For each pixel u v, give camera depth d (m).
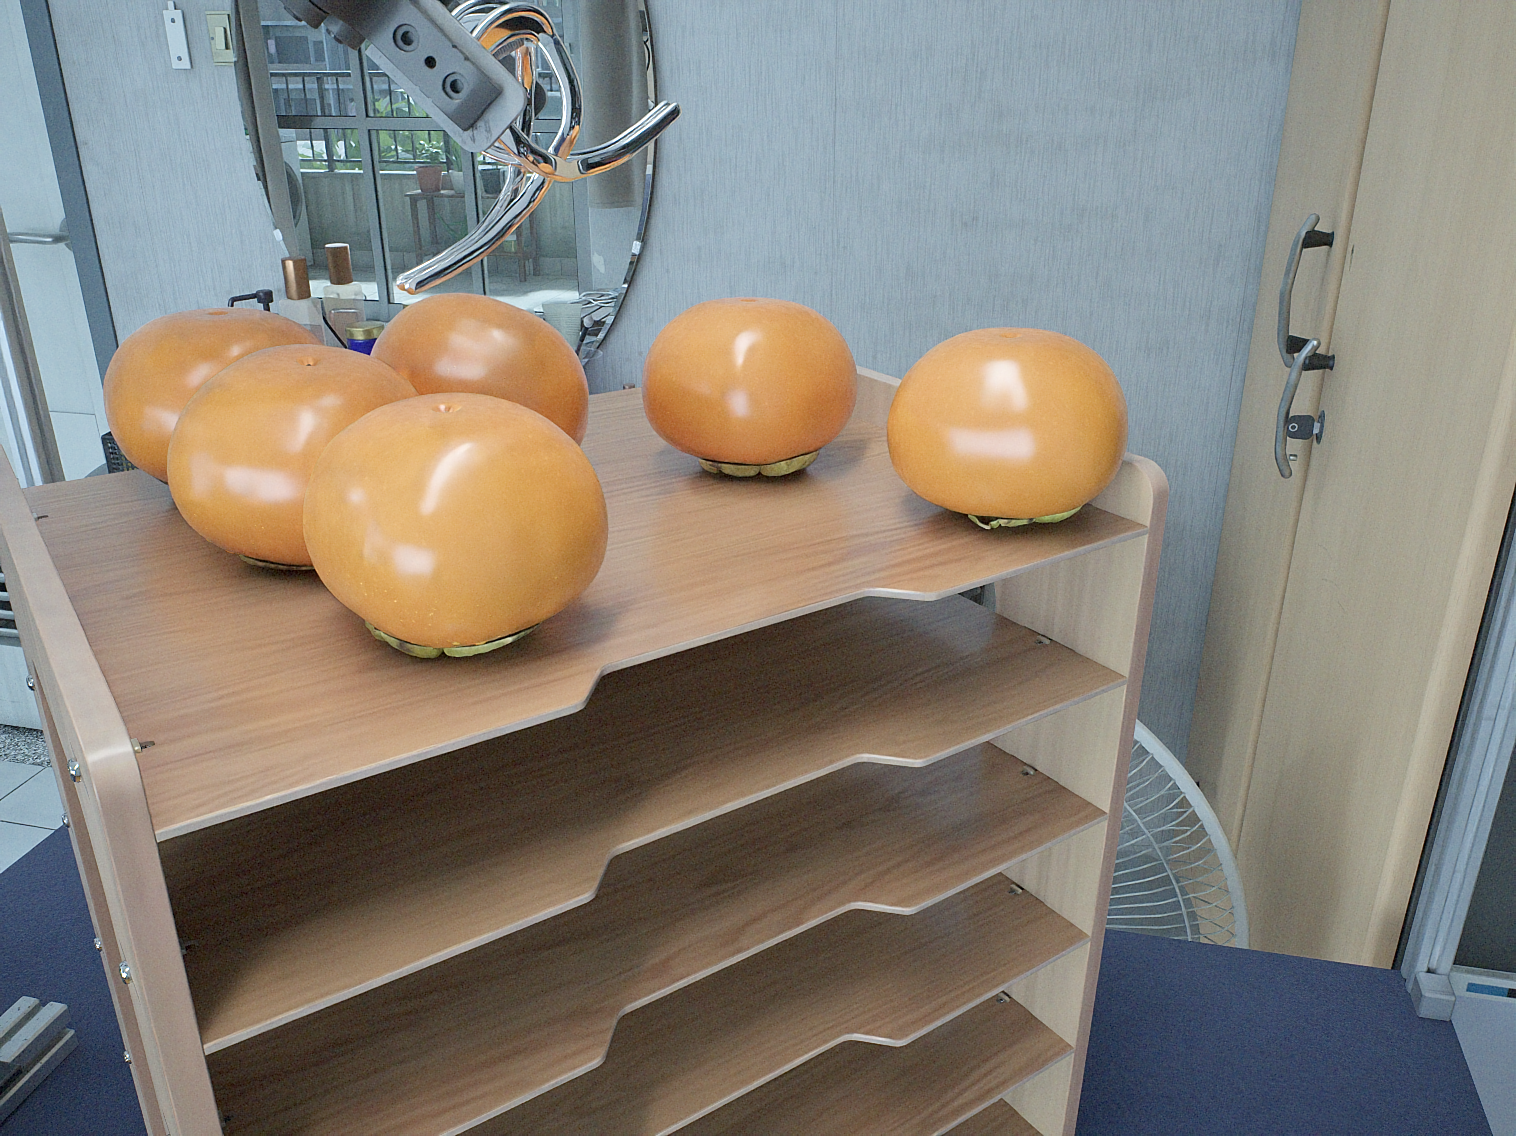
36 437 0.797
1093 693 0.435
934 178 1.594
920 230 1.623
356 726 0.294
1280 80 1.460
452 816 0.361
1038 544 0.406
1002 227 1.598
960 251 1.622
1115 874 0.917
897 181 1.606
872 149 1.597
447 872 0.337
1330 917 0.916
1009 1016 0.530
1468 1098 0.648
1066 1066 0.520
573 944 0.397
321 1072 0.346
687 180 1.667
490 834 0.353
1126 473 0.424
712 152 1.645
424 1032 0.361
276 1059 0.350
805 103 1.594
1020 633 0.477
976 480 0.390
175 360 0.401
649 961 0.390
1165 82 1.489
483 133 0.324
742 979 0.466
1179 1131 0.630
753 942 0.399
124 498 0.438
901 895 0.421
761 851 0.444
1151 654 1.781
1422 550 0.779
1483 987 0.797
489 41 0.328
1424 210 0.841
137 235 1.893
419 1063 0.350
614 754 0.393
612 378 1.805
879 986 0.463
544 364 0.415
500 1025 0.364
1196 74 1.478
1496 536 0.696
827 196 1.633
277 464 0.343
